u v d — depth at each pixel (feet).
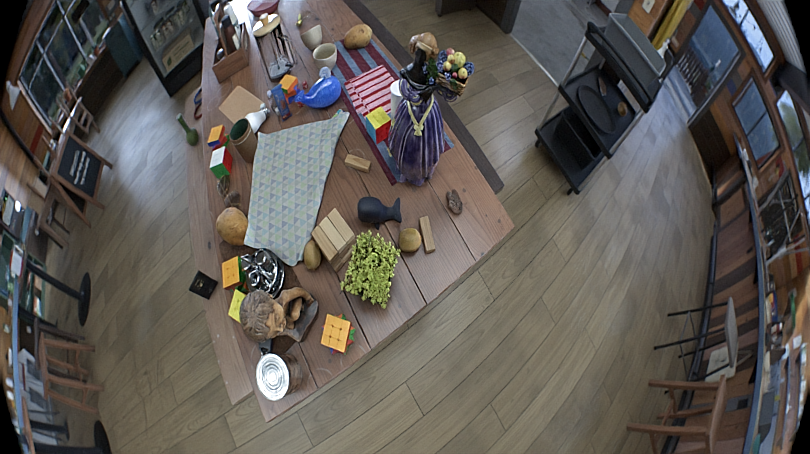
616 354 4.150
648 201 5.657
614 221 5.249
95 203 3.893
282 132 2.388
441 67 1.389
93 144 5.417
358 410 3.753
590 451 3.479
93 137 5.590
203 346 3.765
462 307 4.404
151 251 4.215
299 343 1.792
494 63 6.695
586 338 4.274
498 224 2.192
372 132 2.305
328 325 1.667
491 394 3.931
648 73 2.415
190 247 4.370
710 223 5.990
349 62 2.772
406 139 1.839
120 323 3.457
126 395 2.909
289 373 1.463
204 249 2.920
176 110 5.740
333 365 1.750
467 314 4.368
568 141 5.103
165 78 5.213
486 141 5.628
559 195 5.321
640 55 2.404
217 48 2.616
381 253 1.645
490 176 3.537
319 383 1.697
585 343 4.240
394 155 2.042
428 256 2.062
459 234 2.140
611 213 5.319
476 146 3.694
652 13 2.736
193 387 3.460
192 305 3.985
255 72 2.724
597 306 4.502
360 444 3.567
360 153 2.341
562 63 7.287
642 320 4.408
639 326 4.358
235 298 1.647
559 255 4.832
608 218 5.257
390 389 3.901
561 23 8.606
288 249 1.996
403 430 3.691
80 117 4.951
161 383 3.309
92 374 2.621
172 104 5.852
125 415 2.711
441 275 2.018
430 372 4.025
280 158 2.283
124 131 5.550
